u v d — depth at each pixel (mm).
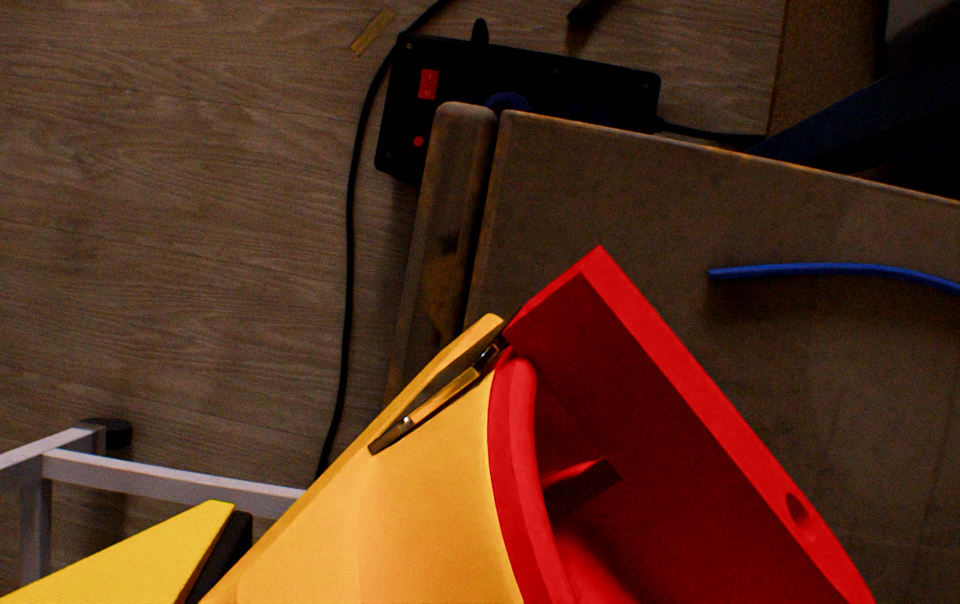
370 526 72
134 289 1034
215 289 1025
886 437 188
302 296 1016
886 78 390
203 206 1020
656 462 74
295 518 69
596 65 841
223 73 1010
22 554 850
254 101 1008
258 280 1019
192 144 1018
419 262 196
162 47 1015
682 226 190
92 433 951
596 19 969
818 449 190
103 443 971
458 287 196
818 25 756
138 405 1042
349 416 1019
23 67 1032
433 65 854
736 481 72
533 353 75
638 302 77
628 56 968
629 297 76
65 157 1033
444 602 63
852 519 190
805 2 756
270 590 62
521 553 60
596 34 970
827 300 188
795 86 762
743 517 73
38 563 849
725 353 191
